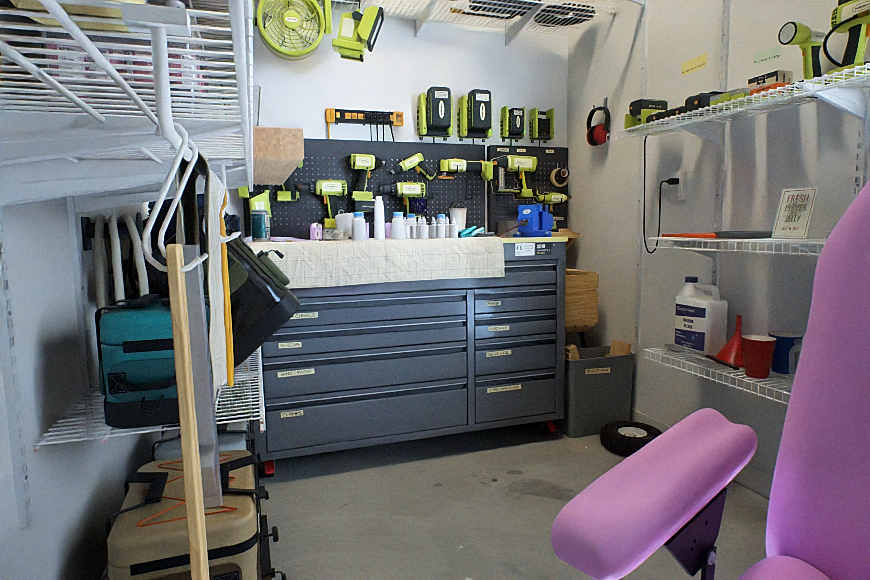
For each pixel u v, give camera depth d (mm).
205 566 367
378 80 2615
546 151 2888
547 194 2881
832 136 1618
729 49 1946
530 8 2556
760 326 1880
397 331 2123
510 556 1566
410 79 2663
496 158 2802
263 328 1417
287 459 2247
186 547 1099
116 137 580
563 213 2958
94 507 1339
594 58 2699
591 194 2777
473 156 2761
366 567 1525
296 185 2541
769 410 1863
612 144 2598
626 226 2529
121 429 1025
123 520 1137
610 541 525
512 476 2064
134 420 1022
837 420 666
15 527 915
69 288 1239
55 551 1081
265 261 1447
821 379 684
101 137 574
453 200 2750
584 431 2435
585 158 2812
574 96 2879
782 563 622
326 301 2015
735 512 1784
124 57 388
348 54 2146
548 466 2145
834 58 1601
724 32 1947
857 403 658
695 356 1928
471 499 1896
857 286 677
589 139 2639
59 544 1103
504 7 2539
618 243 2591
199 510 355
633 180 2468
